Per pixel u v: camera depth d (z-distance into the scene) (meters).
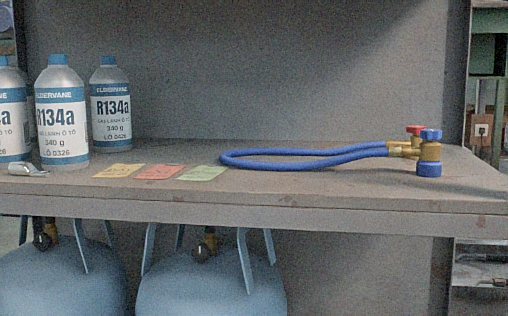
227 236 0.964
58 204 0.574
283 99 0.891
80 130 0.646
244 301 0.659
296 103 0.888
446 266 0.895
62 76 0.623
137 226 0.997
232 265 0.708
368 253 0.918
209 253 0.702
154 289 0.686
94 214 0.567
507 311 0.495
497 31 0.889
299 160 0.702
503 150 3.170
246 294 0.668
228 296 0.658
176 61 0.914
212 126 0.926
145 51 0.922
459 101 0.834
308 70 0.872
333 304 0.951
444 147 0.805
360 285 0.933
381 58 0.845
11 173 0.613
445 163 0.671
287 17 0.861
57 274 0.720
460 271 1.283
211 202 0.538
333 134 0.886
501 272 1.270
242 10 0.873
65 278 0.717
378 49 0.843
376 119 0.867
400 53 0.837
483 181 0.563
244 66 0.892
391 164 0.667
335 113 0.878
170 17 0.900
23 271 0.720
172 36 0.906
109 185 0.561
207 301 0.649
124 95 0.781
